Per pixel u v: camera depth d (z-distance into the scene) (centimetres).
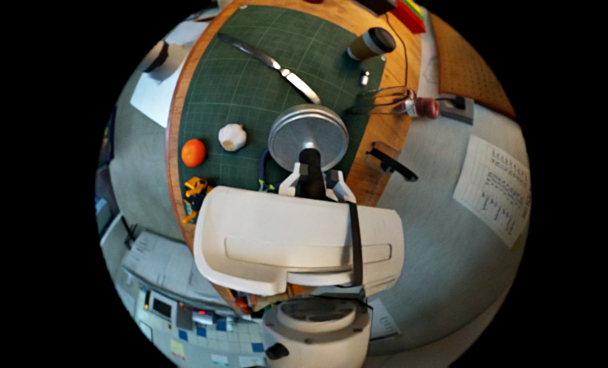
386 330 22.0
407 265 27.3
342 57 15.6
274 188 26.1
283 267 7.2
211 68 9.4
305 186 13.8
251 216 8.2
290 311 7.7
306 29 9.7
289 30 9.2
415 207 29.2
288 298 42.7
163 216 82.5
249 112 17.8
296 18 6.9
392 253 9.8
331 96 20.6
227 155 20.2
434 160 23.8
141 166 43.5
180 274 68.4
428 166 25.8
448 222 18.9
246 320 92.9
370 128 27.2
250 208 8.4
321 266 8.1
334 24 9.1
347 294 12.4
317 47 13.3
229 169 21.6
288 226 8.6
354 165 31.3
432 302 14.8
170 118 10.5
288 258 7.8
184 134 14.0
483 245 7.6
